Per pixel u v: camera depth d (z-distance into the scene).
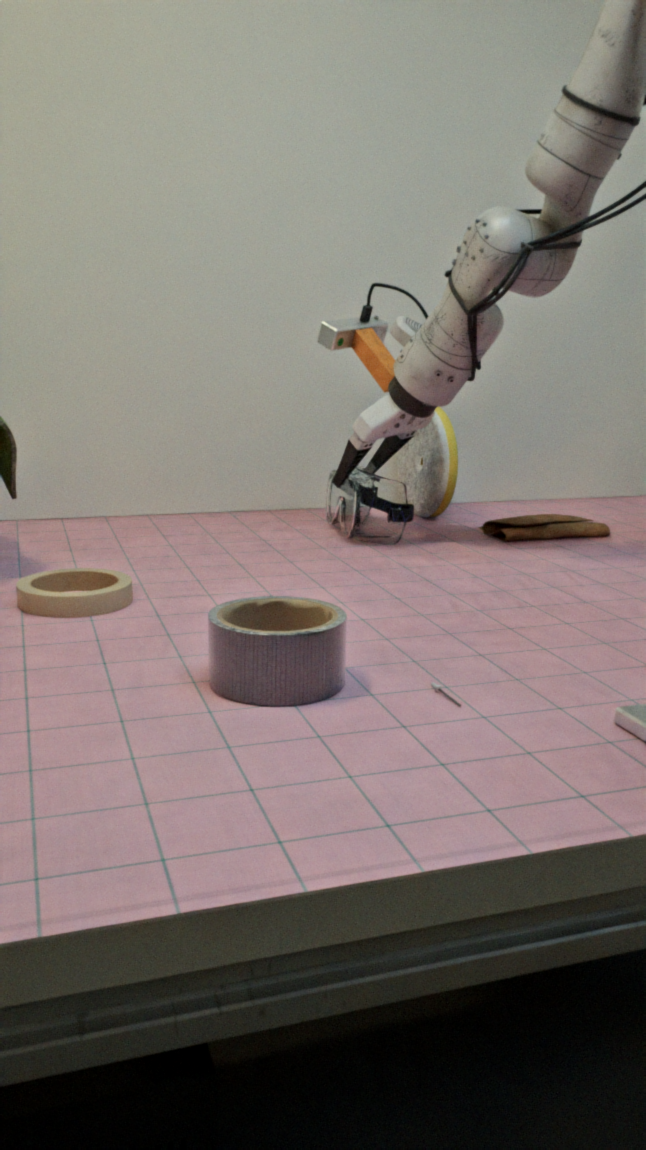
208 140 1.153
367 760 0.530
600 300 1.374
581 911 0.469
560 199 0.832
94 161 1.119
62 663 0.677
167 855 0.429
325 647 0.607
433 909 0.427
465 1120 1.075
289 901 0.402
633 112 0.788
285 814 0.468
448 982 0.453
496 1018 1.238
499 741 0.558
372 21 1.178
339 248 1.236
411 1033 1.209
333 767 0.520
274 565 0.982
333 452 1.303
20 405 1.161
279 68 1.157
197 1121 0.759
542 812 0.475
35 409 1.167
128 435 1.211
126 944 0.382
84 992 0.383
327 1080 1.129
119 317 1.171
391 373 1.025
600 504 1.395
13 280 1.123
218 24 1.124
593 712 0.605
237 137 1.162
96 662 0.680
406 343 1.024
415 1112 1.085
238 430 1.254
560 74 1.271
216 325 1.211
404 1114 1.082
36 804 0.473
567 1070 1.152
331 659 0.614
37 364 1.155
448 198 1.265
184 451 1.238
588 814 0.474
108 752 0.534
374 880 0.414
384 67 1.196
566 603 0.859
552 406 1.393
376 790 0.495
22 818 0.459
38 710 0.592
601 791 0.498
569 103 0.794
